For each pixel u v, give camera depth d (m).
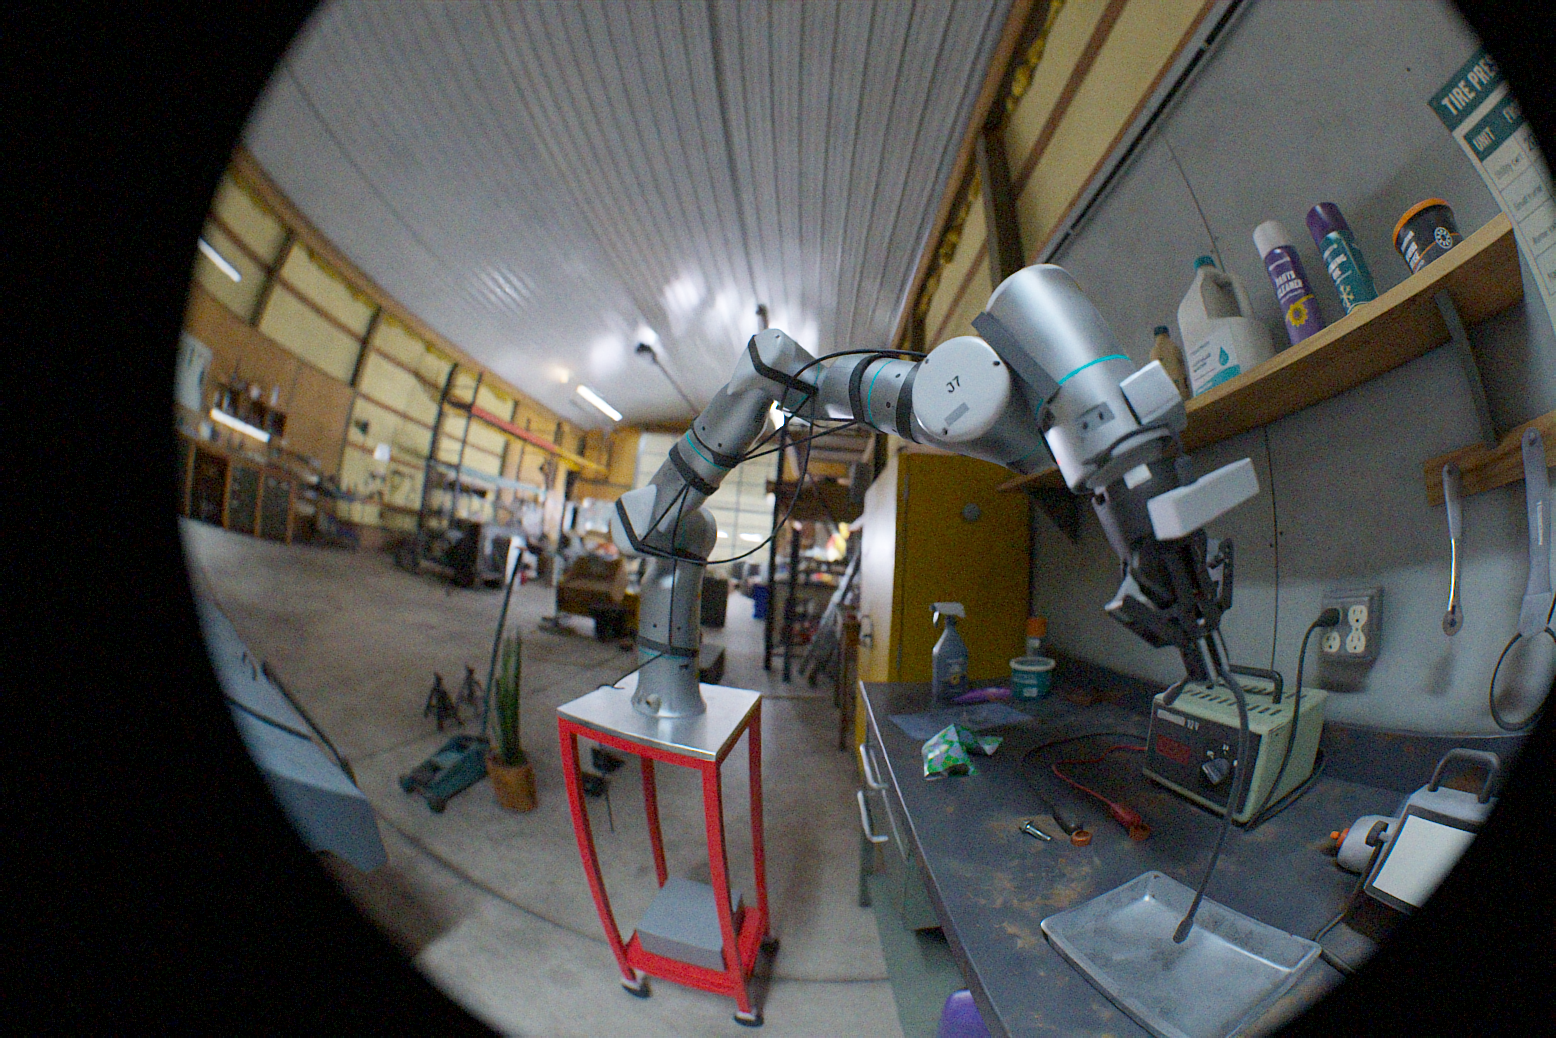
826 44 2.169
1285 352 0.389
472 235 3.753
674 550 0.684
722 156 3.310
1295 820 0.225
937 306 4.107
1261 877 0.165
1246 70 0.484
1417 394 0.284
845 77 2.425
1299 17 0.284
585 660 3.045
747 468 12.388
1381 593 0.305
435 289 4.265
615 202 4.000
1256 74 0.463
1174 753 0.433
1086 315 0.333
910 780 0.579
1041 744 0.698
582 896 0.590
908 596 1.405
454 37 1.345
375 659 1.218
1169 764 0.433
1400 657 0.243
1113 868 0.286
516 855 0.615
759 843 0.740
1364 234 0.344
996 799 0.503
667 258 5.055
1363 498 0.376
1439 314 0.193
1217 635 0.238
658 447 12.128
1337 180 0.369
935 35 1.995
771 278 5.151
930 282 4.156
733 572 10.980
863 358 0.621
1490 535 0.138
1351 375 0.373
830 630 3.780
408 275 3.690
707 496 0.731
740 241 4.529
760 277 5.169
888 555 1.536
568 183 3.695
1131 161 0.970
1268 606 0.531
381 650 1.368
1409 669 0.219
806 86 2.534
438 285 4.227
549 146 3.101
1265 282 0.584
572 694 2.243
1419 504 0.271
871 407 0.585
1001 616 1.427
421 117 1.844
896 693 1.076
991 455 0.430
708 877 0.919
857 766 2.063
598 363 8.129
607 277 5.641
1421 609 0.232
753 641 5.241
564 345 7.106
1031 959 0.171
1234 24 0.455
